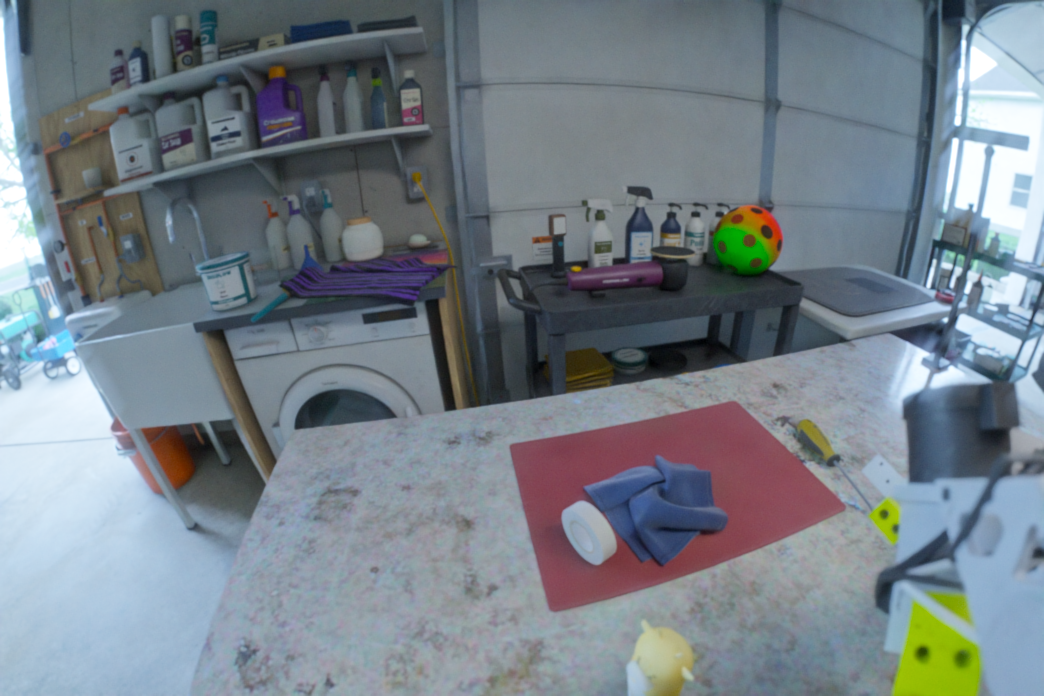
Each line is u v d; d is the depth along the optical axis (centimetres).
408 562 42.9
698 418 66.9
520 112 137.6
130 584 91.0
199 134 102.2
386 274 104.9
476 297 169.3
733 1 132.5
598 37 130.9
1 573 71.7
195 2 91.7
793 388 73.9
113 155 102.9
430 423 68.8
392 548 44.7
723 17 135.1
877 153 179.1
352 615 35.8
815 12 139.4
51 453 143.8
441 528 48.0
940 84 174.4
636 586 39.4
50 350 210.9
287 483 53.9
